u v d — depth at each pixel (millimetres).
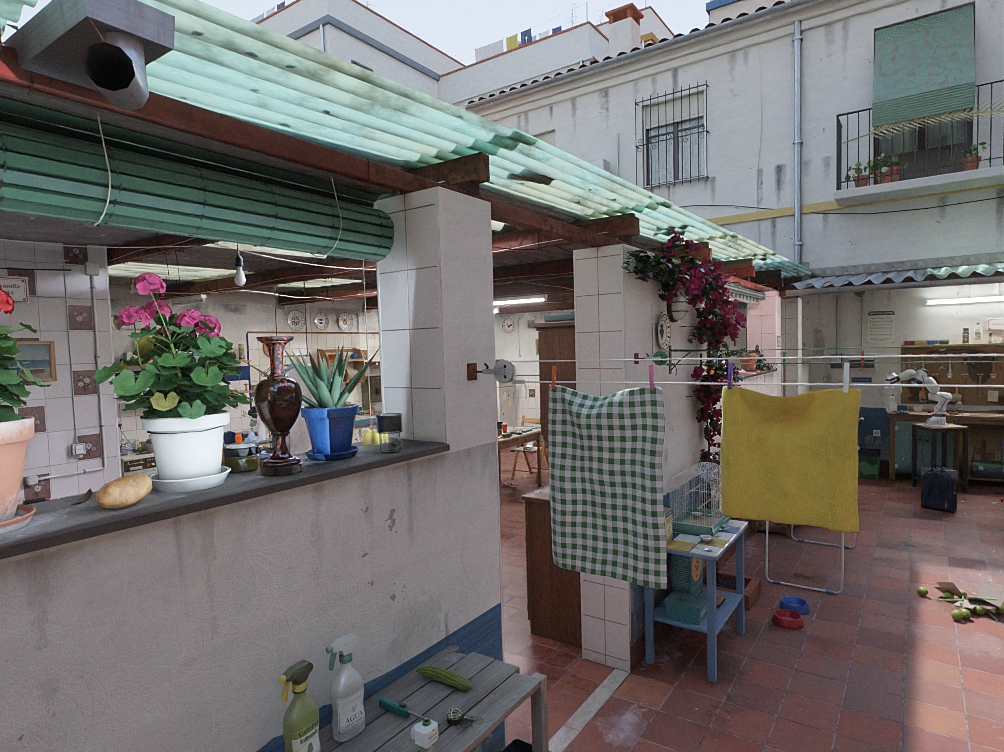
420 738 1440
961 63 7100
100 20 1001
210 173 1499
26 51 1127
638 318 3393
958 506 6399
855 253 8192
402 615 1861
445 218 2012
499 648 2294
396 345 2128
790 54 8484
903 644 3565
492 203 2429
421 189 2084
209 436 1429
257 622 1453
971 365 7526
